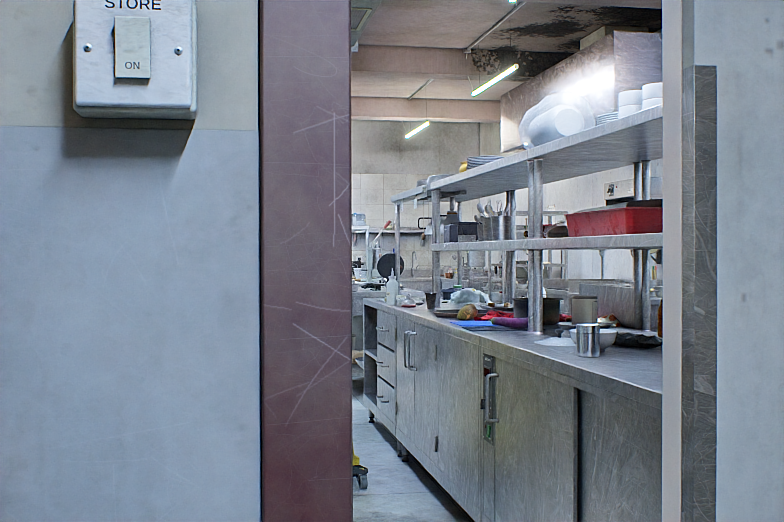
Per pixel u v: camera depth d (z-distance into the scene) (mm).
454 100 10368
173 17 649
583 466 2512
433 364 4218
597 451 2417
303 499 705
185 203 694
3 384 672
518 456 3008
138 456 690
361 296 7341
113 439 686
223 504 701
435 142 12095
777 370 1712
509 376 3098
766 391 1709
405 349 4668
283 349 701
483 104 10430
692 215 1683
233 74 700
